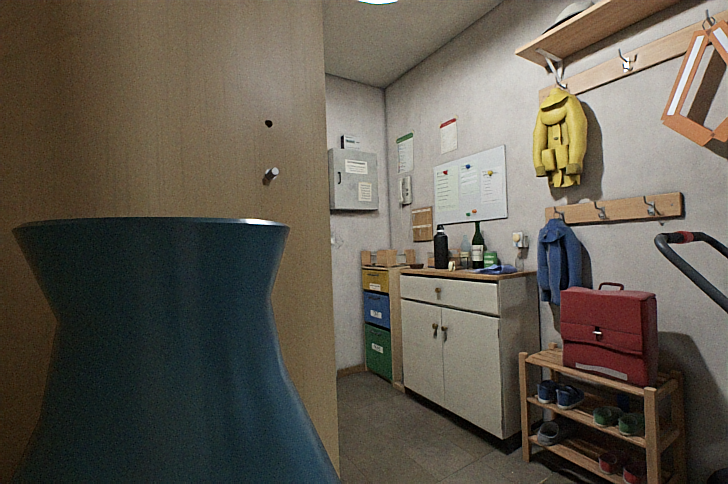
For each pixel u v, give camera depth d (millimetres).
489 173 1952
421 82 2478
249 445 89
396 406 2090
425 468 1506
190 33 184
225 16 194
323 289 223
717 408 1198
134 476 75
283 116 211
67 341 83
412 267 2178
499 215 1928
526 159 1789
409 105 2603
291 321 211
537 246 1653
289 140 213
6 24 146
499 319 1574
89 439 77
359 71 2585
